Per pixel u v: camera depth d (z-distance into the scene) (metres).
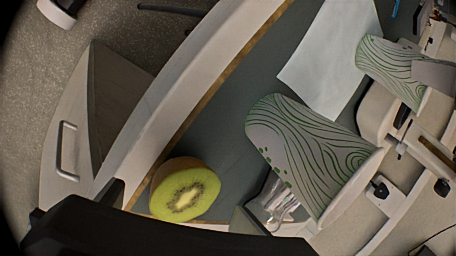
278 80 0.203
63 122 0.304
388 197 0.504
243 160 0.241
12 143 0.655
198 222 0.261
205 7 0.953
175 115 0.161
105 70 0.549
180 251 0.055
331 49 0.224
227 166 0.230
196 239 0.064
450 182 0.321
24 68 0.574
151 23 0.856
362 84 0.320
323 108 0.279
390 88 0.231
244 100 0.193
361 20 0.228
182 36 0.978
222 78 0.167
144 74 0.893
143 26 0.842
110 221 0.055
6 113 0.581
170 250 0.054
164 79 0.159
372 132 0.333
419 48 0.286
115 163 0.162
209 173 0.160
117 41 0.809
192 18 0.951
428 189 0.459
